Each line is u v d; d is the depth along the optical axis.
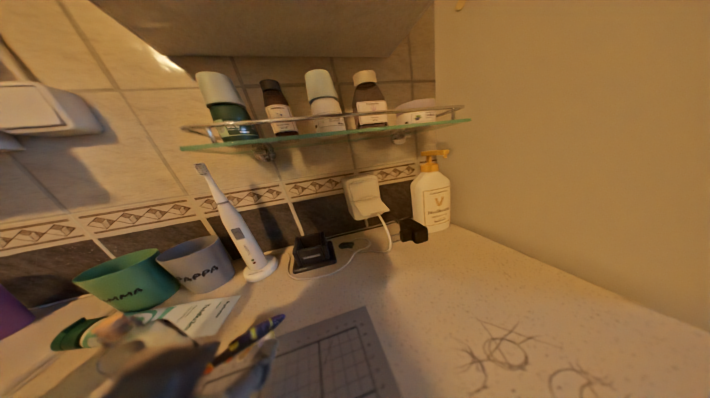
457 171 0.343
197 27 0.181
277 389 0.131
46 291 0.264
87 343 0.175
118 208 0.255
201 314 0.206
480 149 0.285
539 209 0.234
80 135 0.220
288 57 0.255
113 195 0.249
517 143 0.234
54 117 0.188
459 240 0.296
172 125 0.242
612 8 0.143
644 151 0.149
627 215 0.168
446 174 0.373
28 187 0.222
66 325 0.221
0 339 0.210
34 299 0.263
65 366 0.171
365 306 0.191
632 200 0.162
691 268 0.145
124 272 0.209
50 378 0.162
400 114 0.263
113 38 0.202
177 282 0.266
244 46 0.218
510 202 0.266
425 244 0.298
